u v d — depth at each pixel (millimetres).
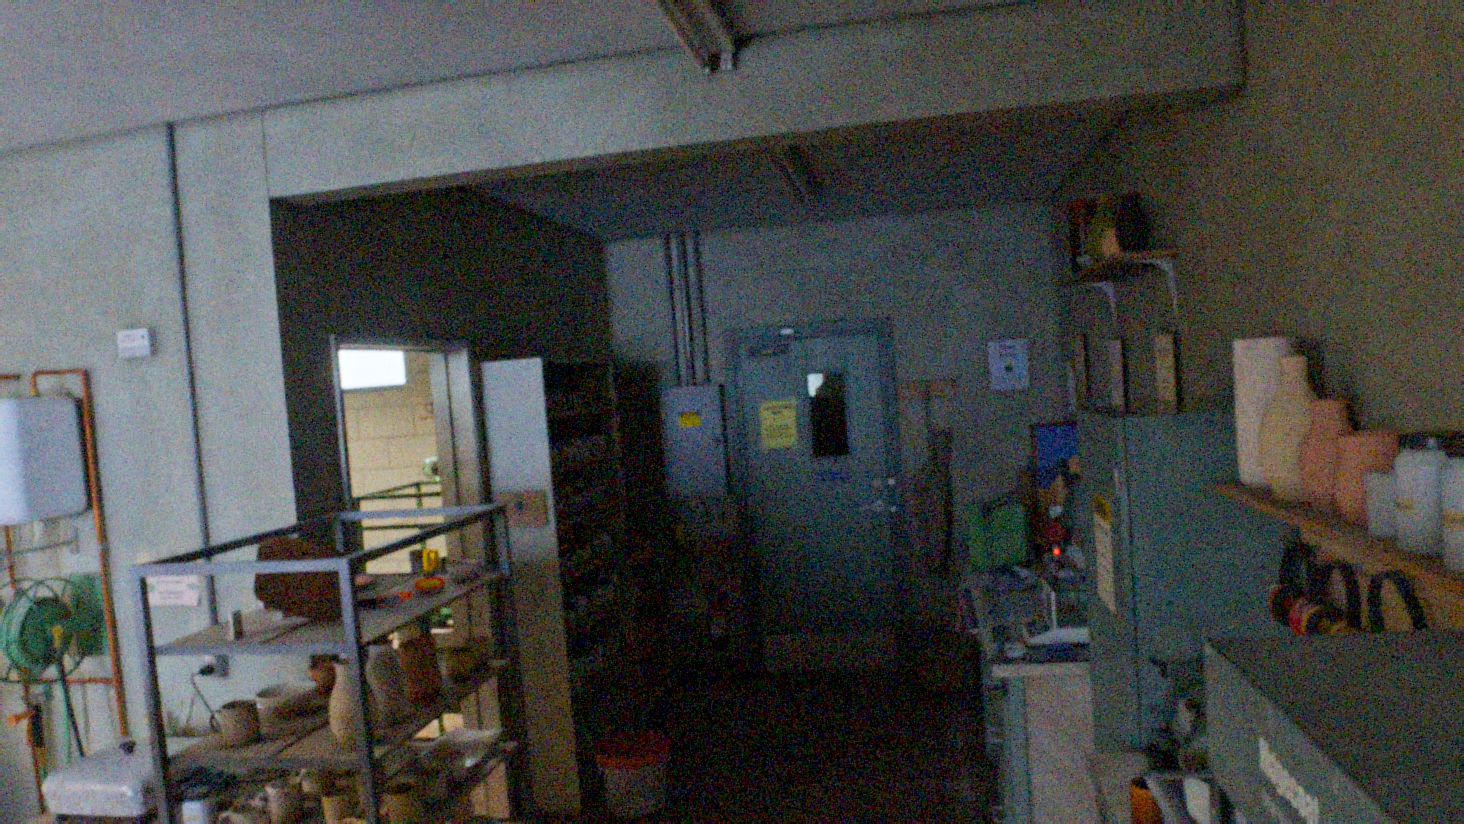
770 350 5626
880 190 4810
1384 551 1346
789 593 5734
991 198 5291
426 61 2454
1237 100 2350
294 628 2252
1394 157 1609
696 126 2503
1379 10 1611
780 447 5699
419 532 2328
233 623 2172
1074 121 3632
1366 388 1782
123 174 2800
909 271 5519
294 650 2065
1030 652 2945
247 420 2767
